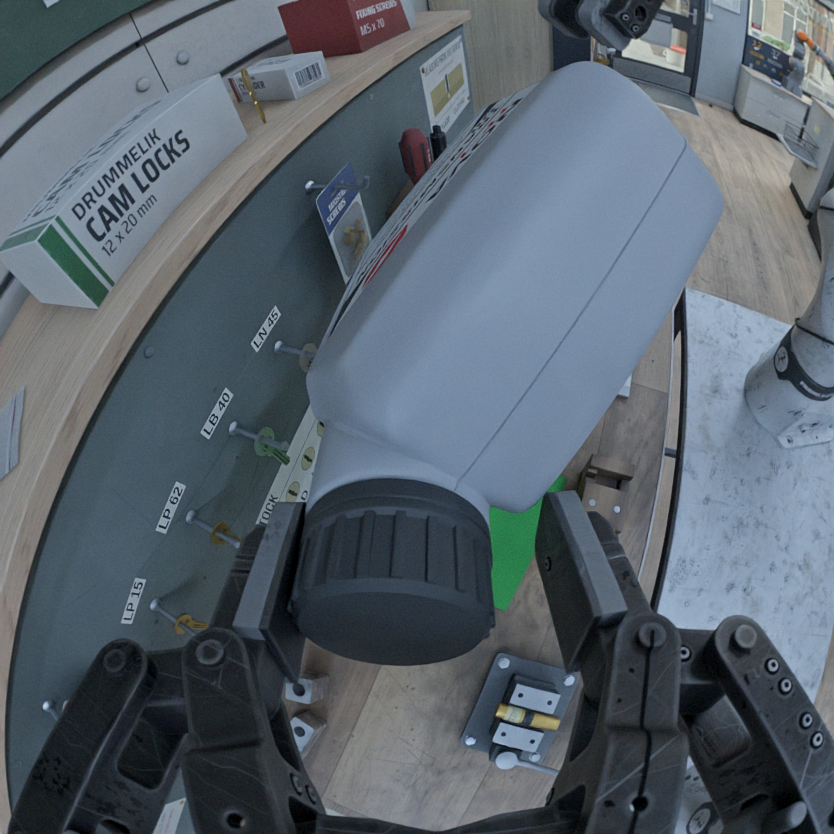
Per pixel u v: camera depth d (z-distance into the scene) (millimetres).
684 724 53
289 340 366
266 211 284
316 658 495
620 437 561
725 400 549
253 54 376
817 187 1518
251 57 376
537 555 100
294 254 334
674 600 447
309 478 465
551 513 89
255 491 375
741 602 418
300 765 55
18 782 97
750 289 1609
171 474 269
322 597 66
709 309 625
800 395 427
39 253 152
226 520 341
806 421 453
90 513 203
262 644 64
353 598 65
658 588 475
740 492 485
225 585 75
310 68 275
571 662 70
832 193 261
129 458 229
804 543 422
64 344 194
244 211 263
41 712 147
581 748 54
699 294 642
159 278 205
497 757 349
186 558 298
